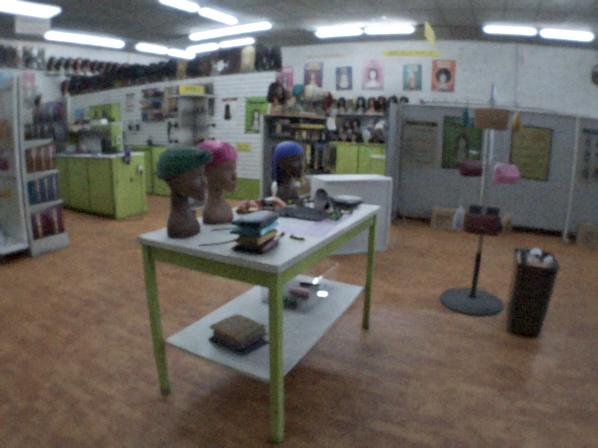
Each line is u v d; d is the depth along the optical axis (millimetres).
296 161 2346
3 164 3230
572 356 2027
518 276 2277
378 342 2332
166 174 1524
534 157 4653
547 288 2194
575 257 3917
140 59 11284
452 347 2249
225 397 1787
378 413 1692
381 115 10145
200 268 1494
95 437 1410
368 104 10090
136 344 2198
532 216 4808
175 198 1589
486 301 2795
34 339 2099
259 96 6301
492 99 2428
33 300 2623
